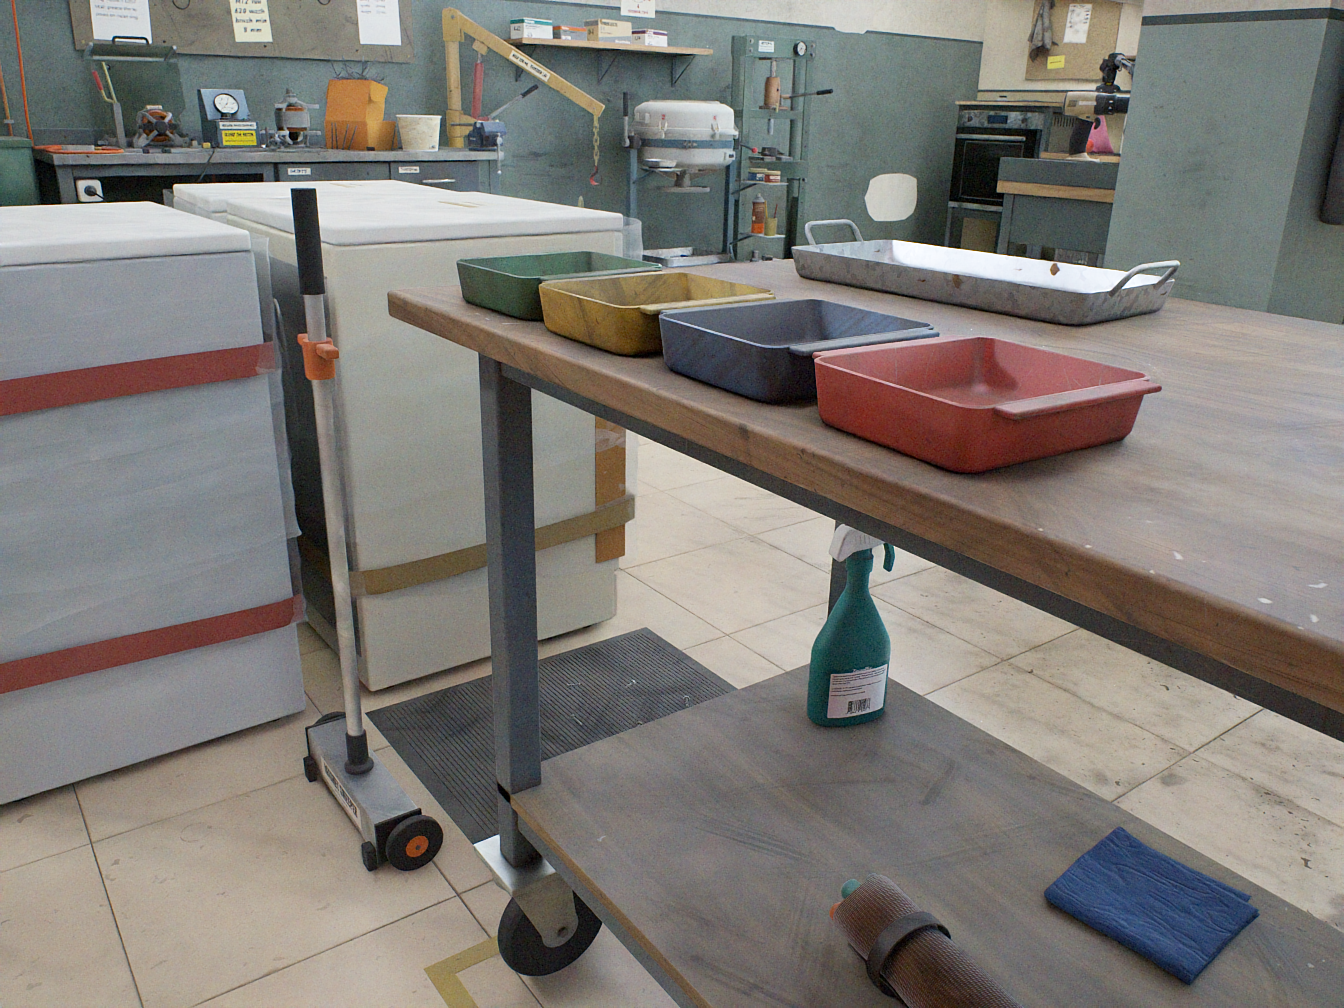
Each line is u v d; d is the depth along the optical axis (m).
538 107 5.243
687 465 3.270
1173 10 2.026
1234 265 2.028
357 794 1.535
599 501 2.106
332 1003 1.275
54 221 1.634
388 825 1.478
